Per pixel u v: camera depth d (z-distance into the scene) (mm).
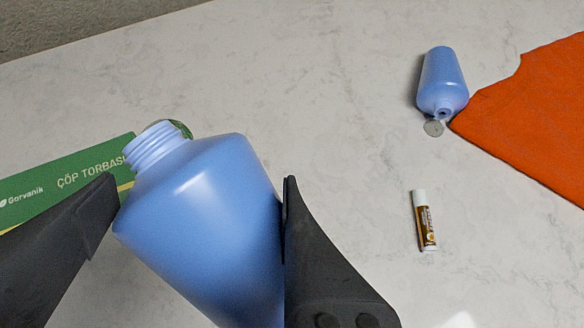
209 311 136
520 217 437
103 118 493
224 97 506
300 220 115
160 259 128
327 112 496
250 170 137
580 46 537
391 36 547
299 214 118
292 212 120
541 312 395
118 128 487
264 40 545
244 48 539
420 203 429
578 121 484
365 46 540
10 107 501
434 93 453
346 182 456
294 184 138
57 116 495
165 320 394
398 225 434
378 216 439
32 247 101
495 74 520
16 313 92
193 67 526
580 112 489
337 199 447
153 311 397
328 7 571
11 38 584
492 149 460
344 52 536
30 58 534
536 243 425
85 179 394
